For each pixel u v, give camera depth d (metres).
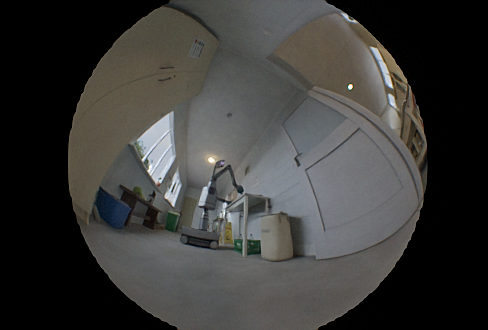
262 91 1.790
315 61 1.210
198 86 1.039
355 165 0.472
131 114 0.290
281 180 1.434
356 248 0.224
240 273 0.393
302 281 0.207
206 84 1.629
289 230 0.829
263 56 0.842
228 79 1.587
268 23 0.181
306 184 0.829
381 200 0.217
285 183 1.334
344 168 0.553
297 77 1.051
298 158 1.032
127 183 0.717
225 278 0.308
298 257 0.606
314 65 1.299
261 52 0.751
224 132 2.634
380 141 0.283
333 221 0.484
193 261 0.466
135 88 0.221
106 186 0.325
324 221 0.547
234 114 2.230
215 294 0.150
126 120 0.267
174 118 1.629
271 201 1.472
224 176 4.381
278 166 1.615
